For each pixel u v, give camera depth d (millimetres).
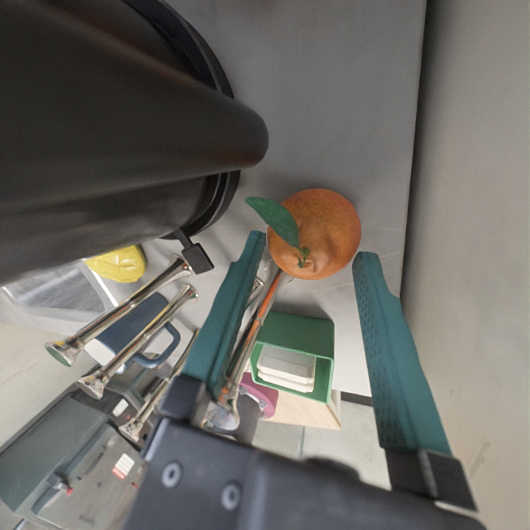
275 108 141
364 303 106
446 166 114
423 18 101
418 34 104
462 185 100
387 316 91
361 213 154
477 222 91
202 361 73
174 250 247
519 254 70
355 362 232
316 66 123
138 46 94
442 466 56
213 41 134
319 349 182
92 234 96
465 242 100
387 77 115
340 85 123
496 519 90
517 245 71
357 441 1330
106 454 1353
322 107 131
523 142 66
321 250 115
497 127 77
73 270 688
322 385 225
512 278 74
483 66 82
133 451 1521
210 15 129
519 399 74
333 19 111
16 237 70
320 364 247
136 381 1558
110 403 1470
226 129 50
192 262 188
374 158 135
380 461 1222
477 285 93
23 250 75
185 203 140
